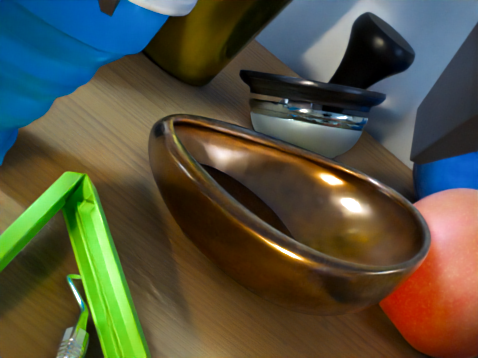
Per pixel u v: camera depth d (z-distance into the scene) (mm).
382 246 435
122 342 282
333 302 367
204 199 371
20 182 335
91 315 303
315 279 359
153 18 297
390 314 448
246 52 660
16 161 344
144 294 334
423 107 125
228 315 363
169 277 355
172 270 360
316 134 505
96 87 442
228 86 576
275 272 362
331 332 412
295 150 458
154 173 395
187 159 384
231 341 350
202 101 525
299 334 391
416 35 704
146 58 517
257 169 460
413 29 702
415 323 435
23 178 338
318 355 388
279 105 505
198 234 376
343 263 360
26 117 317
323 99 499
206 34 506
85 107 418
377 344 435
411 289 433
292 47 720
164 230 380
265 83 503
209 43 510
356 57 577
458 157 558
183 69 518
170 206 386
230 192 438
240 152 455
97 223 315
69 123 395
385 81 719
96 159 387
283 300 371
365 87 588
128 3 284
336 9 705
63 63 298
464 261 423
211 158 446
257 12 503
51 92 309
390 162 697
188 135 434
